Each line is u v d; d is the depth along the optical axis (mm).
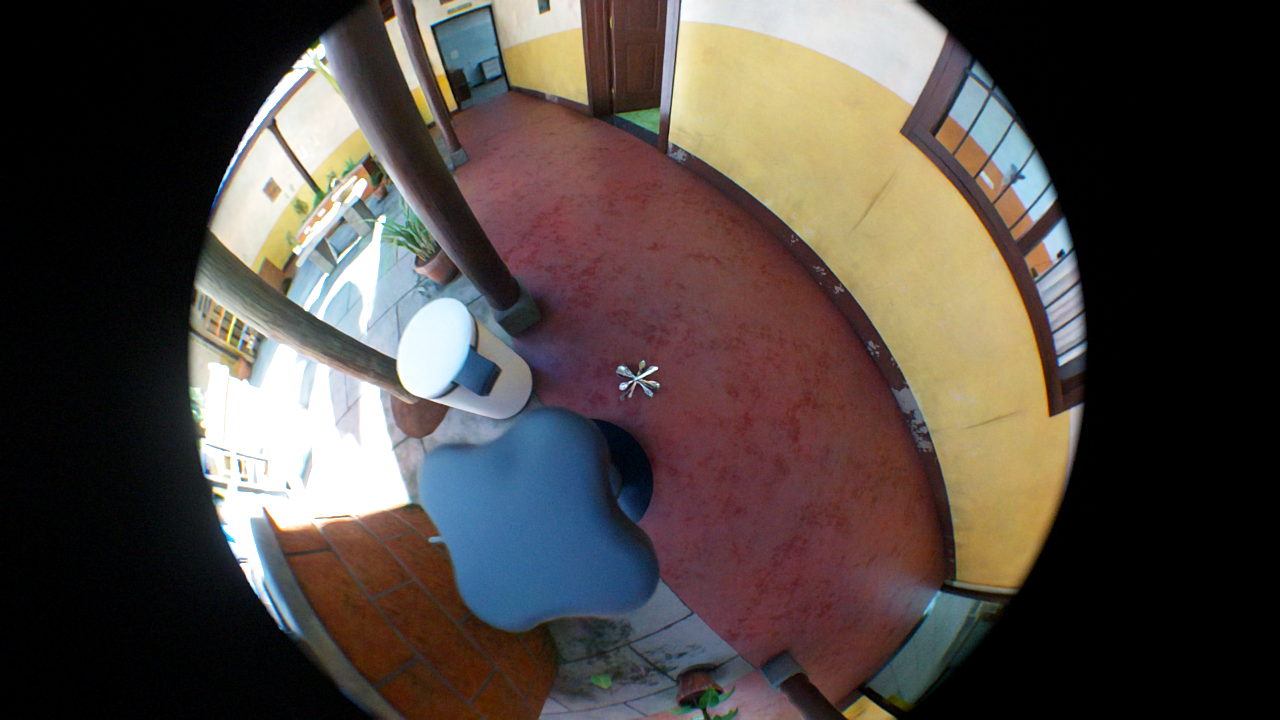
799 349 956
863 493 731
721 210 1229
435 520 227
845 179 636
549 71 1608
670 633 565
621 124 1663
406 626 166
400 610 194
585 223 1169
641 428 849
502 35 1437
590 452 276
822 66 334
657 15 818
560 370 913
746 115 792
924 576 439
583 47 1036
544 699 256
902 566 531
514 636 397
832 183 701
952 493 506
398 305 1017
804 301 1040
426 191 336
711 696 284
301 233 986
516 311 838
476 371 482
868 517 686
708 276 1064
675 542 712
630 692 413
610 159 1407
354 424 778
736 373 918
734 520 735
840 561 627
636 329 972
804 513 728
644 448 826
